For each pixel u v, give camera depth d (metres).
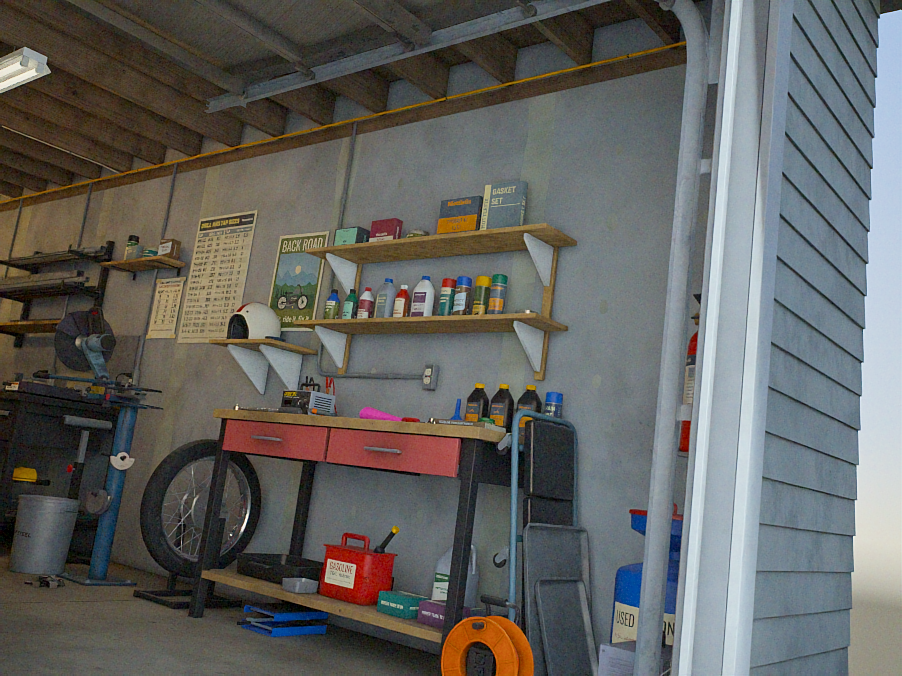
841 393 2.745
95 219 6.217
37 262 6.332
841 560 2.717
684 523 2.125
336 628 3.923
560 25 3.573
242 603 4.278
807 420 2.474
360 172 4.550
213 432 4.855
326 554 3.499
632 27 3.671
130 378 5.418
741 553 2.028
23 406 4.909
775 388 2.254
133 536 5.116
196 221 5.408
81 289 5.805
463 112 4.179
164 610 3.825
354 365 4.275
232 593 4.474
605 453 3.328
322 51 3.354
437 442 3.087
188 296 5.278
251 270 4.953
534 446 3.040
